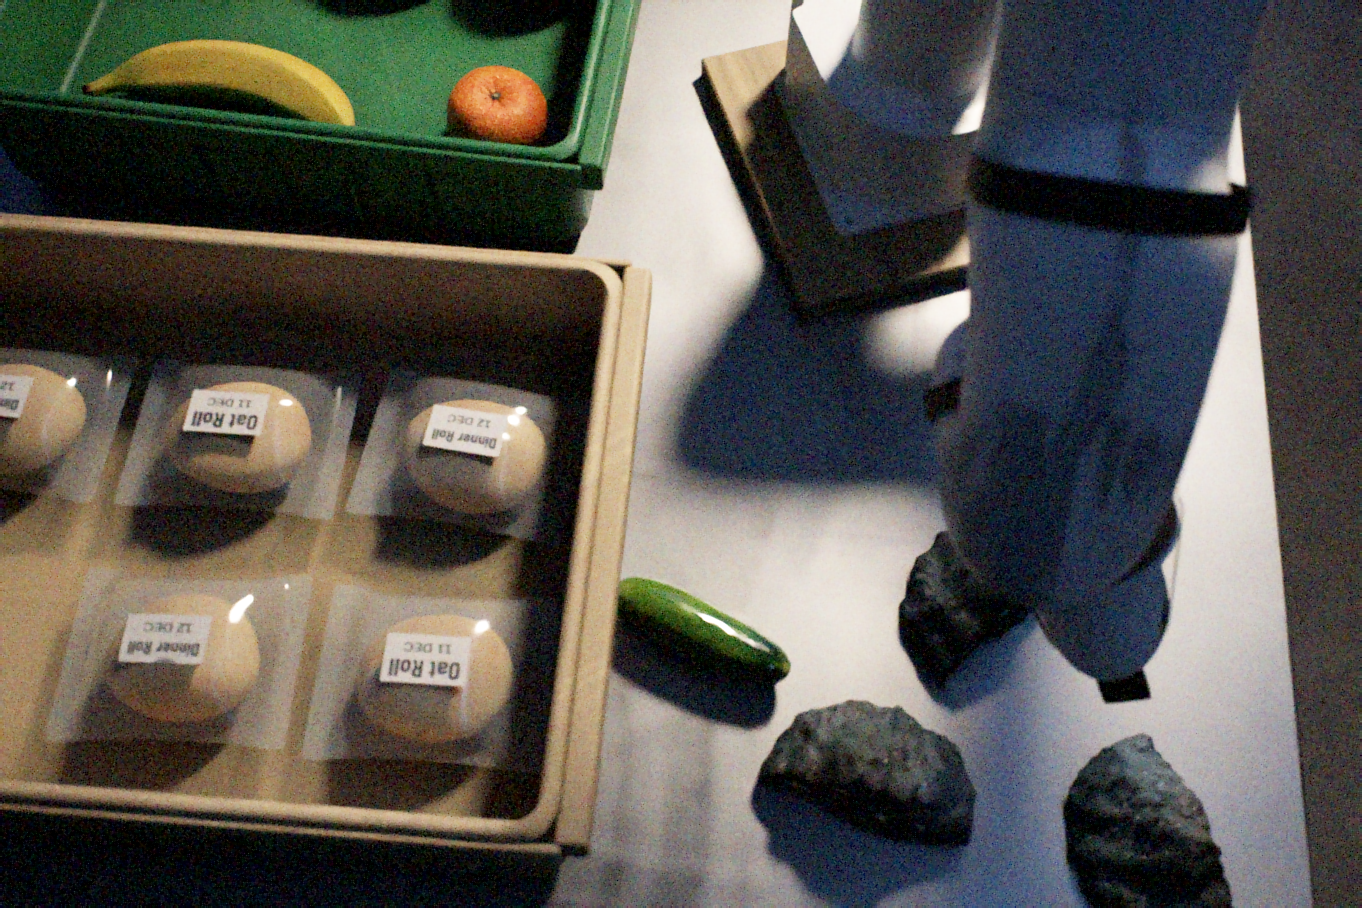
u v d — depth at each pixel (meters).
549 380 0.775
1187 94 0.403
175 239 0.710
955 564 0.708
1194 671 0.716
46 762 0.669
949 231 0.825
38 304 0.775
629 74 0.899
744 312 0.814
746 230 0.842
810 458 0.770
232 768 0.669
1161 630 0.557
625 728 0.696
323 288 0.737
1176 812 0.638
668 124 0.880
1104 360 0.406
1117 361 0.406
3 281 0.755
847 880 0.663
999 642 0.721
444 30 0.896
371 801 0.663
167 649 0.644
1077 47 0.399
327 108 0.828
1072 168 0.398
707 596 0.730
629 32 0.801
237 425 0.700
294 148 0.766
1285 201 1.942
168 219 0.837
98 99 0.764
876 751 0.647
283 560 0.721
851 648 0.718
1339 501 1.724
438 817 0.576
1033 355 0.412
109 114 0.763
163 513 0.732
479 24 0.899
